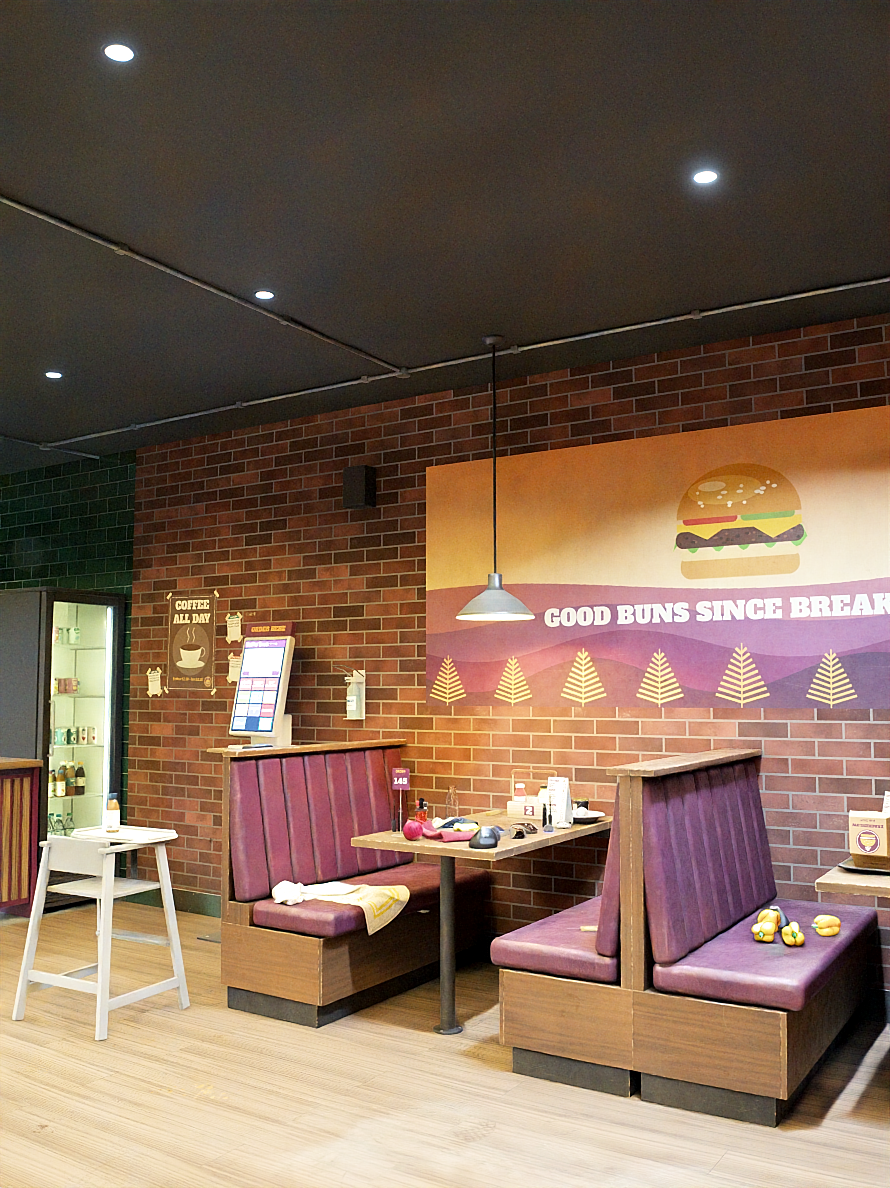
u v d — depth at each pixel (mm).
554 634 4992
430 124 2841
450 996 4021
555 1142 3008
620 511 4855
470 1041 3902
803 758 4319
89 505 6945
